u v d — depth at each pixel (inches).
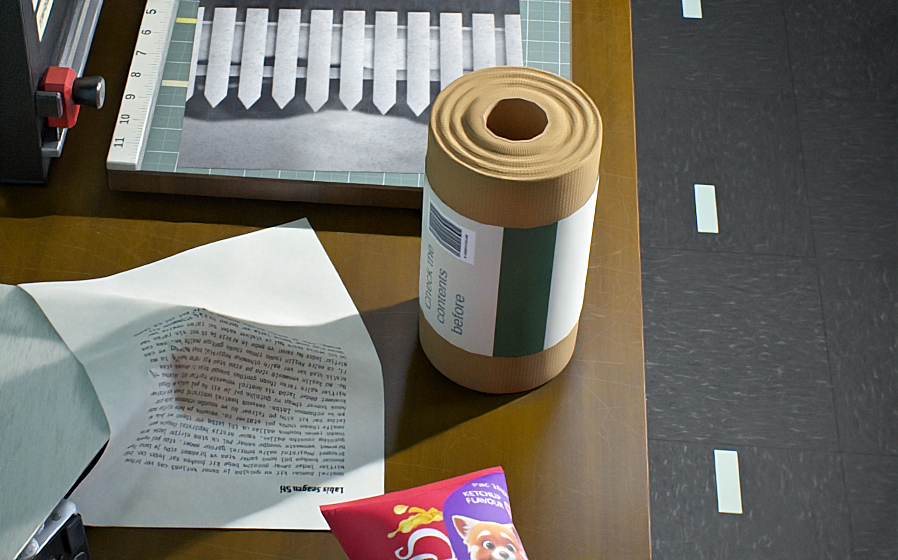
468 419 49.87
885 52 106.15
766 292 93.00
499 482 45.84
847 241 95.56
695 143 100.62
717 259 94.56
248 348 49.37
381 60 58.35
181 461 48.50
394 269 53.70
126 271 53.49
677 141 100.71
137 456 47.88
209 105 56.78
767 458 85.72
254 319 51.33
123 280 53.21
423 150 55.48
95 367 47.35
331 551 46.85
